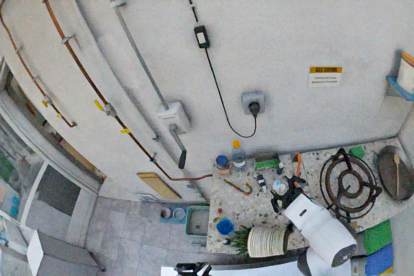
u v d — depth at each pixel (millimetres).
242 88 554
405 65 197
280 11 321
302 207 298
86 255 1255
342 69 407
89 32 364
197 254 1271
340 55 369
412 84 198
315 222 268
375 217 397
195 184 1232
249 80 525
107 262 1329
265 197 697
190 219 1491
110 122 758
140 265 1276
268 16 342
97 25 371
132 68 517
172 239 1429
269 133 720
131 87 585
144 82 565
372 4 159
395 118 470
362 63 355
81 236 1537
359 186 483
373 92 424
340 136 669
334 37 329
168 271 684
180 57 481
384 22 179
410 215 302
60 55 438
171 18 377
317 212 282
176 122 617
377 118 518
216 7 344
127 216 1728
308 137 709
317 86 488
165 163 1021
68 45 366
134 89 592
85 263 1079
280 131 701
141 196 1673
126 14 356
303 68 450
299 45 391
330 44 354
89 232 1660
